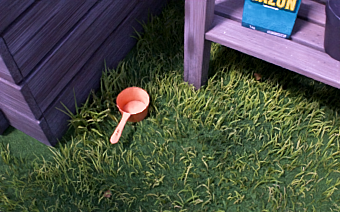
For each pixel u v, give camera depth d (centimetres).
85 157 97.3
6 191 91.9
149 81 111.5
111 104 102.3
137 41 119.7
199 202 87.6
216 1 96.5
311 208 88.2
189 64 101.1
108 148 95.5
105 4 93.8
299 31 89.9
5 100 86.7
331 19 76.1
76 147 93.8
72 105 98.4
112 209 84.5
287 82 110.6
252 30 90.2
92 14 90.3
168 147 98.7
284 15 83.2
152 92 106.7
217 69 110.1
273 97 107.5
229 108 105.5
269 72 112.4
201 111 105.0
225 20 92.3
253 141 99.3
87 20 89.4
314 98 105.6
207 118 98.1
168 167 93.8
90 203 87.4
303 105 105.7
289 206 88.8
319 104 104.0
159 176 93.4
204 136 100.5
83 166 93.7
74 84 95.3
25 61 74.7
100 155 94.5
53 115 91.9
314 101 101.1
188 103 106.7
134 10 109.7
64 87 93.5
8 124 101.2
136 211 86.0
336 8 83.6
